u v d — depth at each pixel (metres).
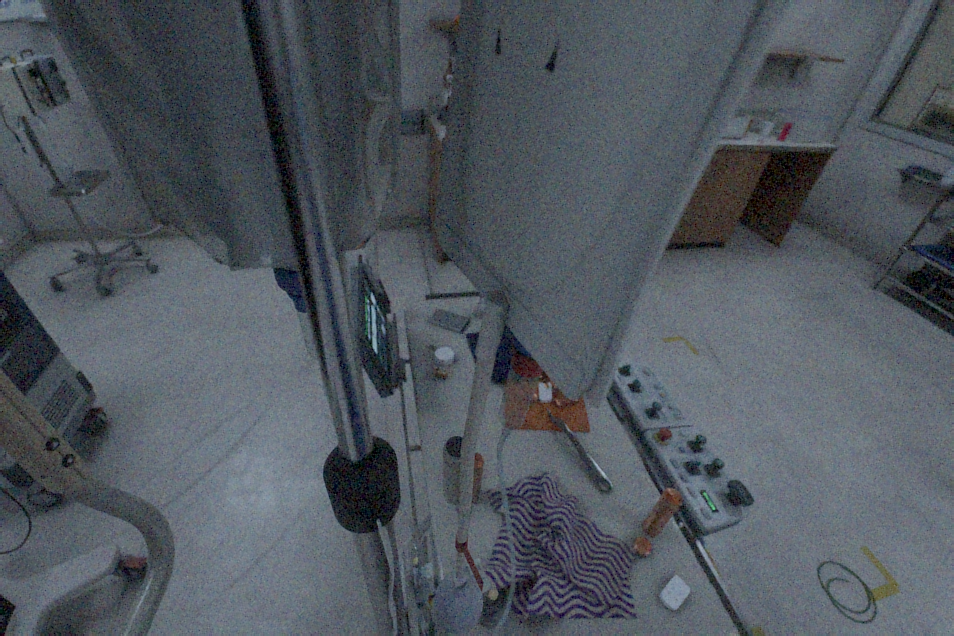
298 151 0.108
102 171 2.407
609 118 0.108
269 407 1.955
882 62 3.427
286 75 0.097
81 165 2.649
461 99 0.183
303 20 0.094
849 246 3.810
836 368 2.494
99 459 1.688
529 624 0.698
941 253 3.012
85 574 1.228
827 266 3.530
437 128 2.633
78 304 2.411
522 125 0.136
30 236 2.807
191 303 2.496
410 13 2.550
